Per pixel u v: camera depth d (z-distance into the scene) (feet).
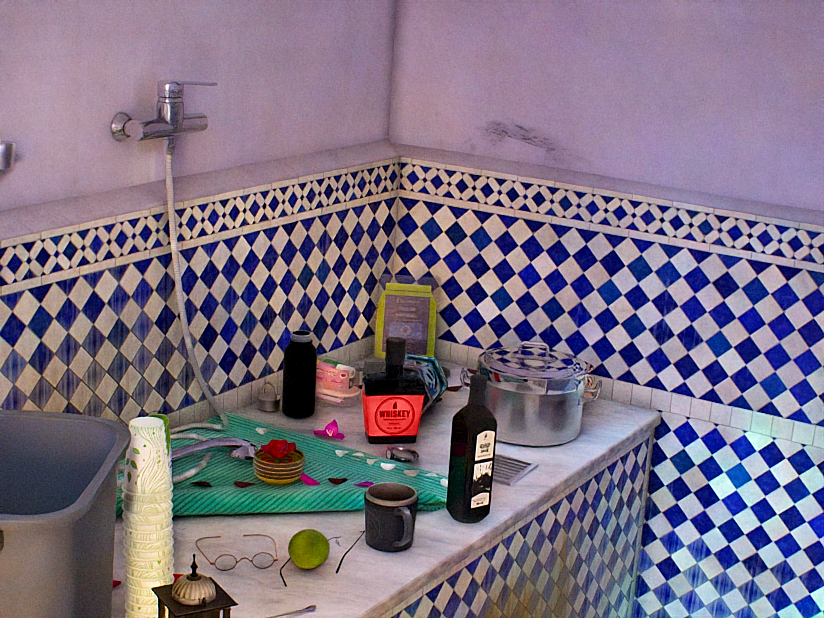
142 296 9.455
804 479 10.609
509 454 10.064
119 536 8.364
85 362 9.099
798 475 10.633
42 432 6.732
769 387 10.613
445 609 8.597
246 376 10.647
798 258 10.290
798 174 10.243
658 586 11.461
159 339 9.694
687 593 11.331
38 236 8.520
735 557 11.041
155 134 9.116
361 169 11.442
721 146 10.511
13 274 8.405
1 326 8.398
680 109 10.621
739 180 10.492
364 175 11.497
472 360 11.954
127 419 9.564
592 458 10.084
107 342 9.244
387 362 10.002
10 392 8.566
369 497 8.363
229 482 9.054
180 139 9.745
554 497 9.716
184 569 8.004
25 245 8.438
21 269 8.448
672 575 11.367
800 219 10.231
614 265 11.090
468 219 11.696
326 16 10.921
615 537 10.930
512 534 9.235
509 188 11.438
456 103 11.623
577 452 10.176
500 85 11.378
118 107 9.151
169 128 9.215
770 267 10.419
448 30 11.522
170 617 6.995
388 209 11.923
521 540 9.376
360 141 11.677
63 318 8.843
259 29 10.245
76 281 8.880
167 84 9.153
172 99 9.189
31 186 8.627
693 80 10.519
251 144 10.440
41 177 8.685
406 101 11.869
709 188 10.630
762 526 10.872
